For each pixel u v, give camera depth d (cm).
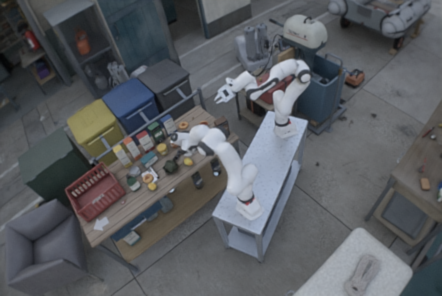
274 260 250.5
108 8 357.0
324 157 313.2
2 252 292.7
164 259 267.2
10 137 438.4
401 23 349.9
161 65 319.6
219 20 509.1
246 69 430.1
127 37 404.3
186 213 267.7
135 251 249.6
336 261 184.5
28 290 210.1
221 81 429.4
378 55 418.8
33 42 415.1
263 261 251.7
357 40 453.1
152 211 221.3
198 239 275.9
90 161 366.8
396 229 230.2
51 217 244.0
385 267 173.7
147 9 402.6
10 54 618.2
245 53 430.6
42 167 253.4
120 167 241.6
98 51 410.1
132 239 248.6
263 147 235.7
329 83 288.8
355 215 263.3
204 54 486.9
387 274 170.2
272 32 503.1
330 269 181.9
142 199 217.2
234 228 262.1
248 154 233.6
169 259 266.5
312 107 325.7
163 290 247.3
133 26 401.5
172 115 327.9
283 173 216.6
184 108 334.2
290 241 259.5
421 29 458.8
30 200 340.0
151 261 267.6
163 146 239.1
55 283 220.5
